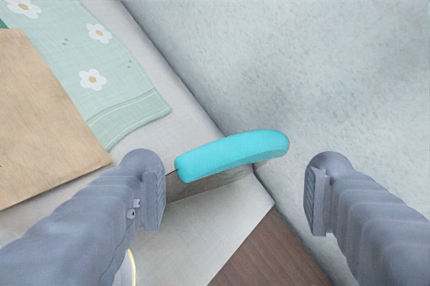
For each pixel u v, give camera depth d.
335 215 0.162
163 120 0.405
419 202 0.351
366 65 0.327
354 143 0.368
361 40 0.321
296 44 0.361
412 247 0.090
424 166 0.333
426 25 0.287
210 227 0.363
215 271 0.342
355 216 0.125
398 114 0.328
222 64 0.432
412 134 0.328
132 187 0.162
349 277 0.450
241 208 0.408
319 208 0.174
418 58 0.299
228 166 0.251
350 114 0.357
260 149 0.255
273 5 0.359
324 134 0.385
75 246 0.090
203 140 0.431
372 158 0.362
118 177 0.171
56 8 0.392
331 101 0.364
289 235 0.453
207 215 0.369
